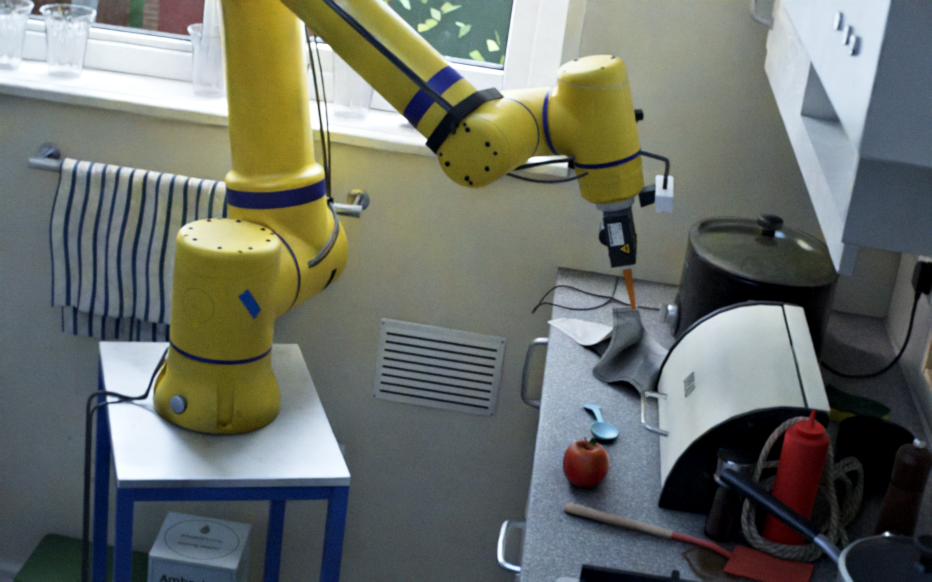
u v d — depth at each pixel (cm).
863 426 220.6
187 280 232.0
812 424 192.4
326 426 244.9
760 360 212.8
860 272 276.3
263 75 239.0
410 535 303.8
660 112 269.3
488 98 217.5
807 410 197.2
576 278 276.6
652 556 192.6
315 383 293.9
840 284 277.5
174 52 286.9
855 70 107.9
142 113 274.2
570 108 222.0
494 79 284.6
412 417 294.6
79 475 306.0
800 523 174.6
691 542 194.5
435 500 300.5
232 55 239.5
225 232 236.5
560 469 210.5
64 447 304.0
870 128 102.2
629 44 265.6
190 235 233.5
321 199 248.9
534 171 271.6
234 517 306.1
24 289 292.5
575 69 221.0
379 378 291.3
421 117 215.6
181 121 277.7
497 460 296.2
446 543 303.8
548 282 282.4
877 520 195.3
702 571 190.7
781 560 194.1
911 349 255.8
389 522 303.2
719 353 219.5
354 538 305.2
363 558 306.7
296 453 235.6
